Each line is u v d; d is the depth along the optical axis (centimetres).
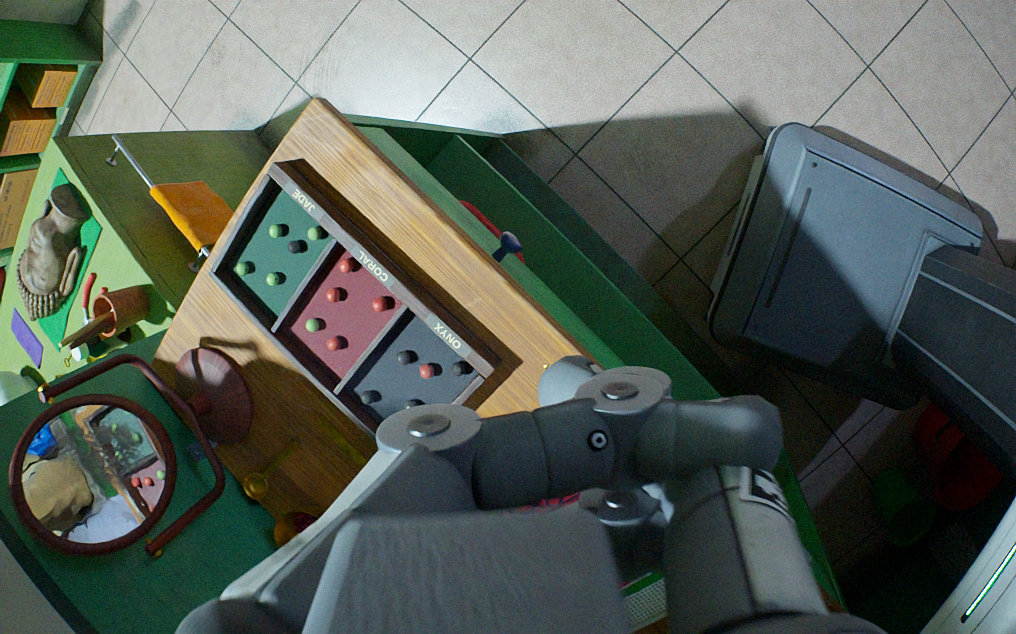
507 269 60.8
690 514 8.3
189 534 56.2
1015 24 93.6
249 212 54.0
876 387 103.5
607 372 13.7
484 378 52.9
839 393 130.6
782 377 133.0
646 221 131.3
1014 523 29.3
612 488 9.9
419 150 87.0
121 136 97.9
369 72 135.7
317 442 62.3
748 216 108.7
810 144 96.7
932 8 100.6
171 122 151.4
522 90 129.6
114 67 151.6
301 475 64.2
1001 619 26.0
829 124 115.9
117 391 61.5
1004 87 99.9
